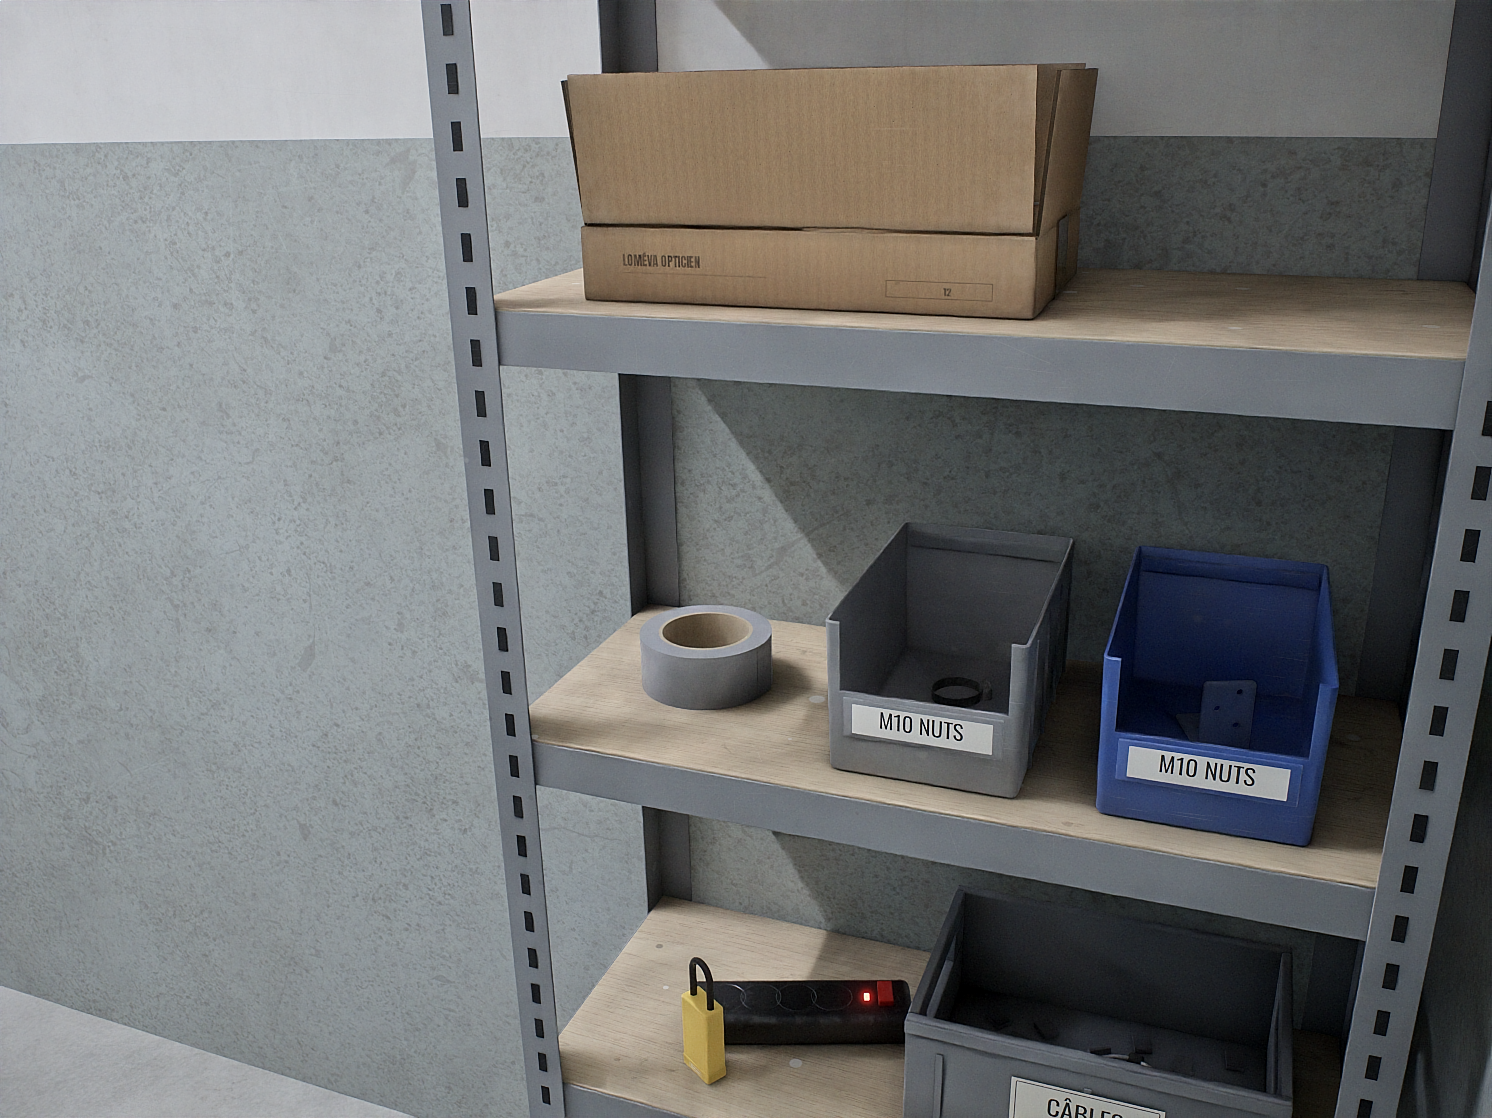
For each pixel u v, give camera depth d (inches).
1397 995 33.85
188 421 58.33
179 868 68.87
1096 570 45.40
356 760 61.42
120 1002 74.90
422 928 63.55
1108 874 35.87
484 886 61.08
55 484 62.78
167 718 65.32
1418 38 36.80
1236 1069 45.37
